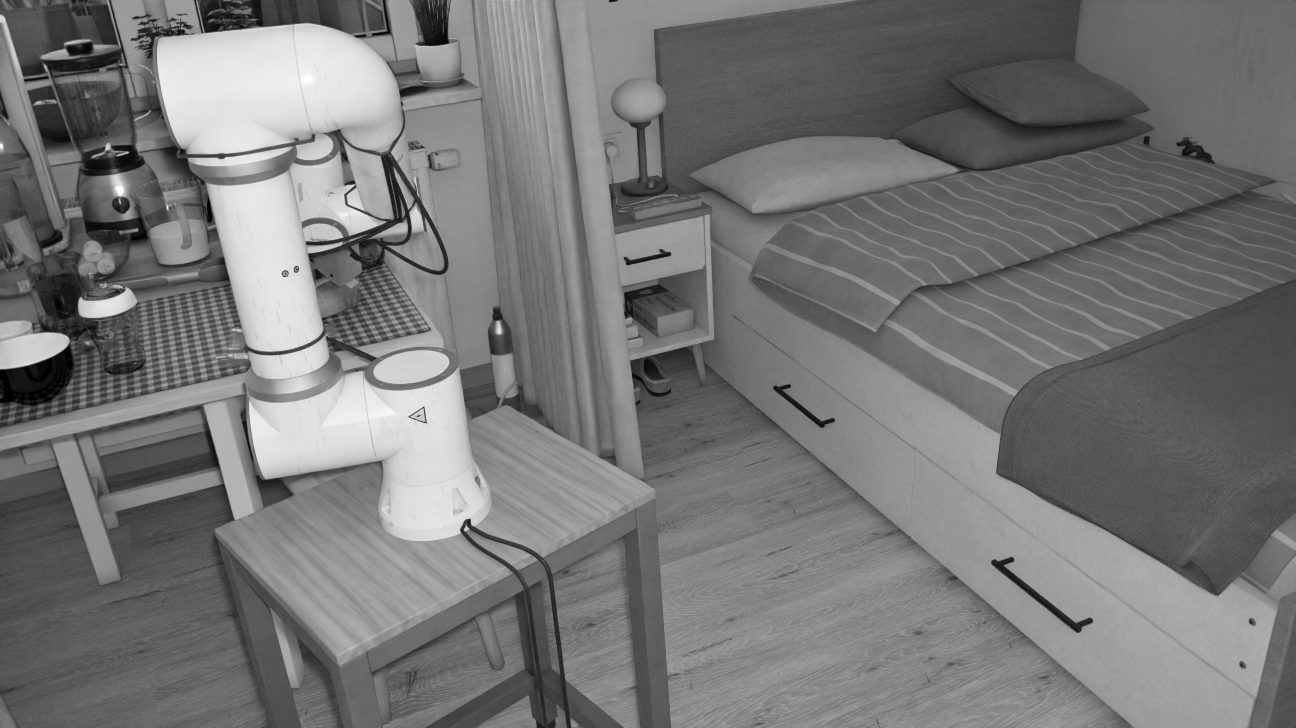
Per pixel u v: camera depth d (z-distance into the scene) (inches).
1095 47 139.91
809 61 127.05
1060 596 78.61
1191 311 85.43
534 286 107.98
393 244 61.30
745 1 123.61
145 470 115.48
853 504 101.84
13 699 85.44
